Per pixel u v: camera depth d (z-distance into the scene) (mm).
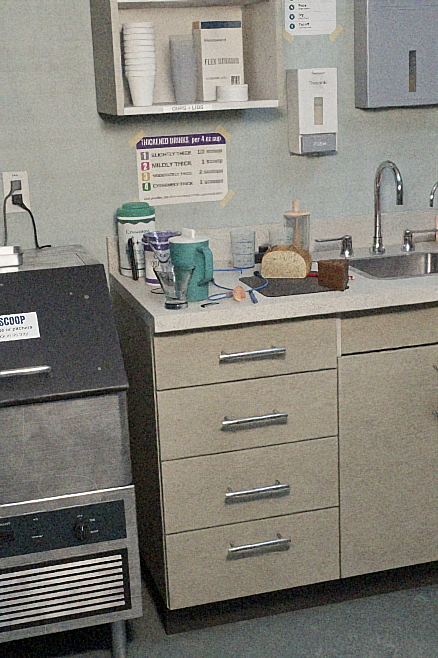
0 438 2327
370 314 2601
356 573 2748
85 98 2828
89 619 2497
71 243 2910
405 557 2780
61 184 2864
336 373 2590
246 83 2901
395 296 2542
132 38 2594
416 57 2968
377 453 2679
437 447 2727
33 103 2791
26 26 2740
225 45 2787
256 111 2973
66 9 2759
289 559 2678
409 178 3160
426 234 3197
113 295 2916
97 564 2465
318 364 2570
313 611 2795
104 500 2435
